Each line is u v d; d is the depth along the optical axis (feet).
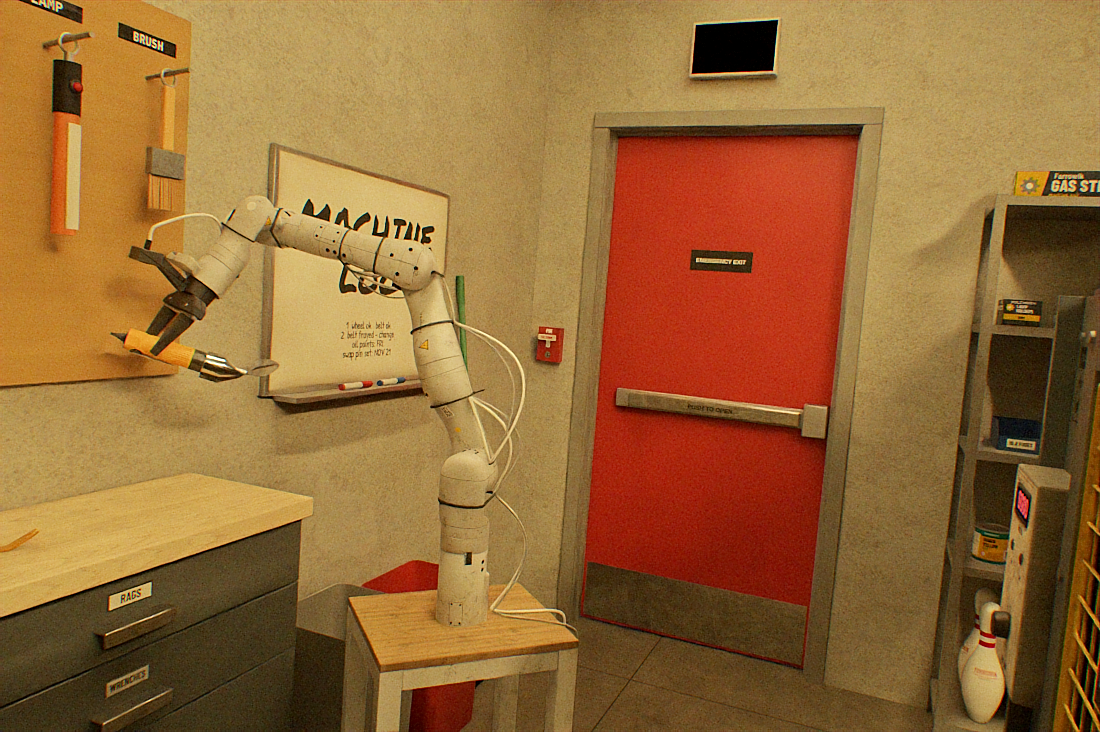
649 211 10.478
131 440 5.286
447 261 8.744
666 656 10.092
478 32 8.857
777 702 9.112
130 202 5.035
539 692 8.925
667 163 10.356
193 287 4.868
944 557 8.974
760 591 10.143
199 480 5.517
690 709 8.802
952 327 8.940
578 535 10.836
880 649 9.389
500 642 4.802
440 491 4.973
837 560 9.531
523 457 11.085
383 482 8.040
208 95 5.577
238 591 4.873
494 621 5.104
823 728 8.611
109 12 4.778
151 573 4.266
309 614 6.997
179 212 5.383
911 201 9.043
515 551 11.200
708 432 10.309
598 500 10.942
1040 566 3.468
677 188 10.320
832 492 9.474
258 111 6.015
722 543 10.304
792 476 9.925
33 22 4.377
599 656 9.947
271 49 6.072
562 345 10.747
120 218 4.982
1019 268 8.661
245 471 6.269
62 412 4.823
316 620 7.092
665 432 10.531
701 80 9.896
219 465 6.015
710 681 9.503
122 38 4.870
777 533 10.028
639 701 8.893
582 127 10.529
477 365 9.624
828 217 9.623
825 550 9.535
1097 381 3.134
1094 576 3.168
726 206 10.088
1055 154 8.484
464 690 7.978
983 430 8.867
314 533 7.123
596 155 10.423
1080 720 2.942
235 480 6.180
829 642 9.610
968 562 8.139
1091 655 2.915
